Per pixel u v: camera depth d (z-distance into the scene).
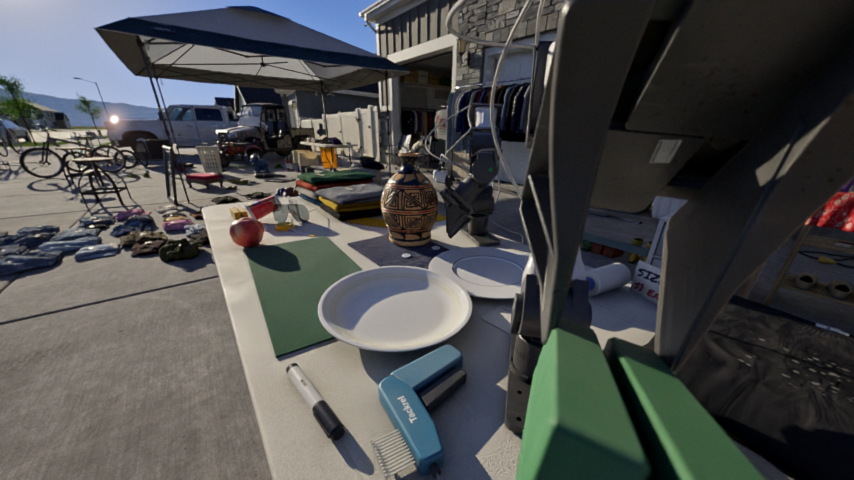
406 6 7.645
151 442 1.100
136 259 2.614
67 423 1.167
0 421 1.171
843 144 0.081
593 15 0.079
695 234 0.123
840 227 1.378
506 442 0.331
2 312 1.853
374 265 0.759
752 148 0.105
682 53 0.091
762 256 0.097
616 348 0.120
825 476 0.267
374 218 1.149
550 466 0.061
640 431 0.076
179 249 2.575
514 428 0.338
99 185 5.862
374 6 8.149
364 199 1.136
